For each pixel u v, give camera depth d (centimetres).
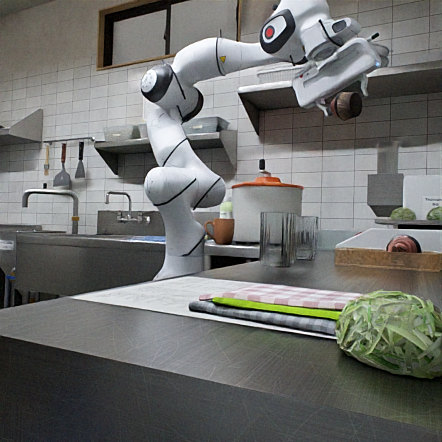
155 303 36.9
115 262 175.6
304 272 67.3
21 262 201.3
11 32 299.5
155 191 107.7
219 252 153.5
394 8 185.1
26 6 289.2
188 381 19.6
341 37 93.5
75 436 22.6
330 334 27.8
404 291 49.3
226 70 116.4
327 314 28.9
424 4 179.8
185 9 241.2
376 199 148.1
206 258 158.3
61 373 23.2
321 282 55.3
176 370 20.3
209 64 114.4
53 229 274.8
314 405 17.0
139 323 29.7
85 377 22.5
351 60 90.9
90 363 22.3
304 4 93.8
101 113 259.3
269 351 23.9
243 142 215.7
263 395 18.0
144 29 257.8
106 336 26.0
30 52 289.9
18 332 26.3
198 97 129.3
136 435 20.9
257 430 18.0
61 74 275.8
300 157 202.0
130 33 262.6
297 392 18.0
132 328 28.2
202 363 21.5
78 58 269.4
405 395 18.1
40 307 34.1
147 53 256.2
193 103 128.0
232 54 115.0
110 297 39.2
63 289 188.4
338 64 93.1
